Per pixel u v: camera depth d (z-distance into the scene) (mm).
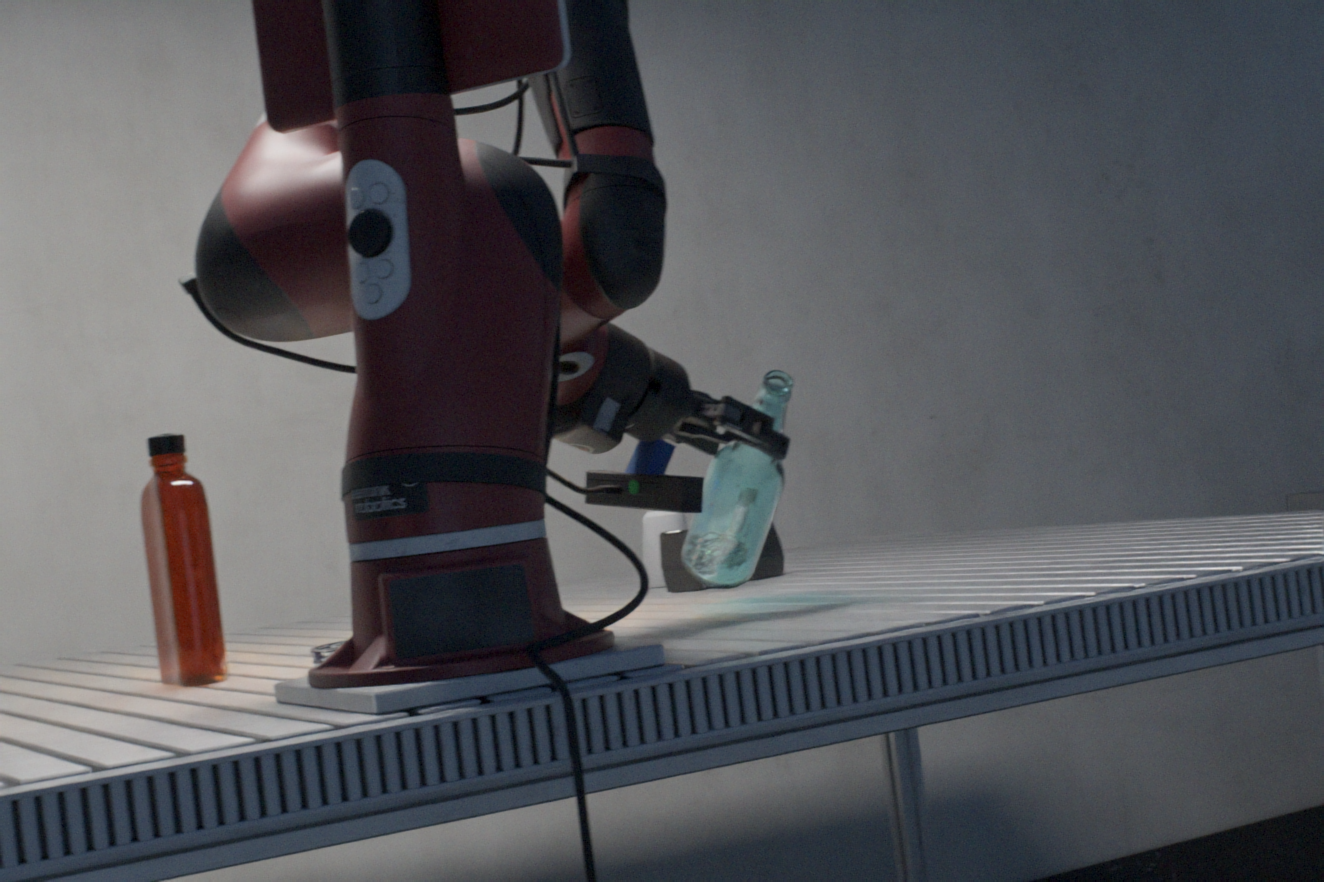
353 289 1421
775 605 1842
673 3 3277
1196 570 1651
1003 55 3594
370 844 2917
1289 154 3911
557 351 1518
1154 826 3612
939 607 1601
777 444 1811
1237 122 3852
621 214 1572
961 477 3473
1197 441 3736
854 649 1421
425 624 1366
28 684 2028
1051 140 3630
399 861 2935
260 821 1220
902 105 3479
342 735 1247
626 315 3188
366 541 1398
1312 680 3824
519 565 1378
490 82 1440
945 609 1575
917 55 3503
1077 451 3599
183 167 2869
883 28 3473
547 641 1347
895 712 1481
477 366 1398
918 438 3437
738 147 3313
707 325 3257
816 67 3400
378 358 1399
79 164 2799
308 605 2902
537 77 1627
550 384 1514
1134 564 1814
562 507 1477
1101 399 3635
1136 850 3587
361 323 1411
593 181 1575
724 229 3288
